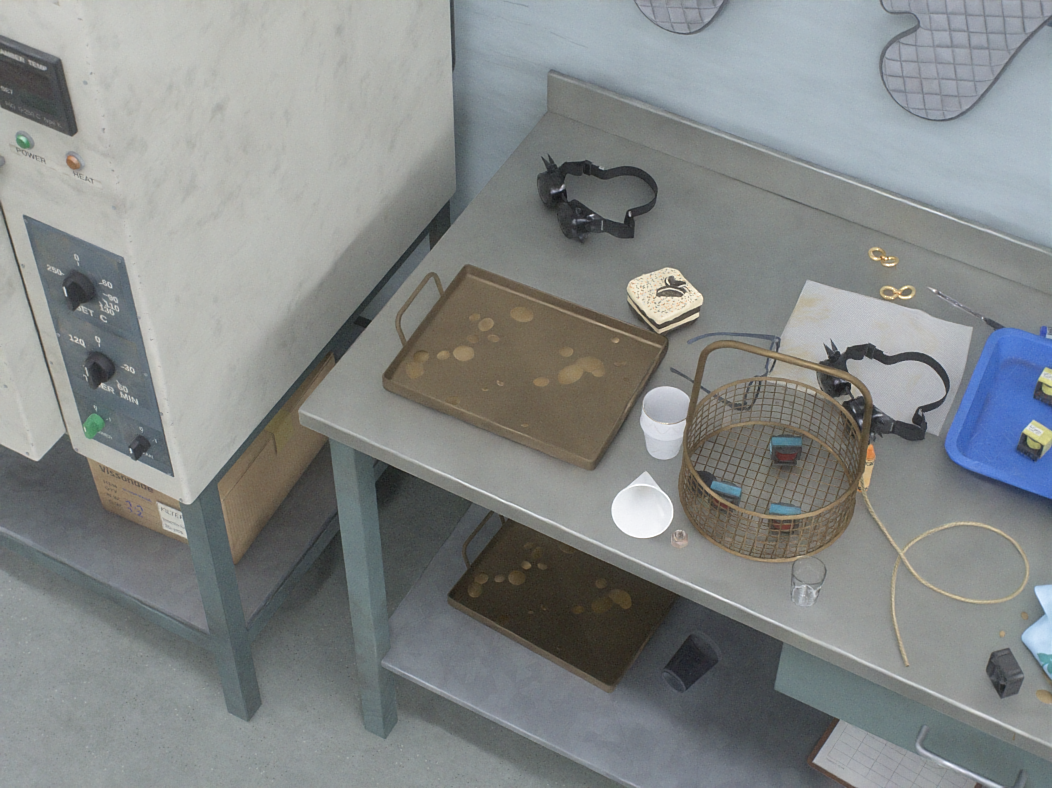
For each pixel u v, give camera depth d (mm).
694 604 2738
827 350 2211
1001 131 2281
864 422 1990
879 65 2246
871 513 2116
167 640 2939
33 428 2337
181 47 1951
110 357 2193
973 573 2066
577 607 2728
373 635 2598
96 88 1842
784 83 2406
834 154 2446
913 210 2386
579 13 2505
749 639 2697
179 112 1995
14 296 2193
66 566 2794
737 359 2285
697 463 2171
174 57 1946
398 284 3144
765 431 2206
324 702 2864
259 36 2087
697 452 2182
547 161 2444
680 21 2345
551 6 2523
